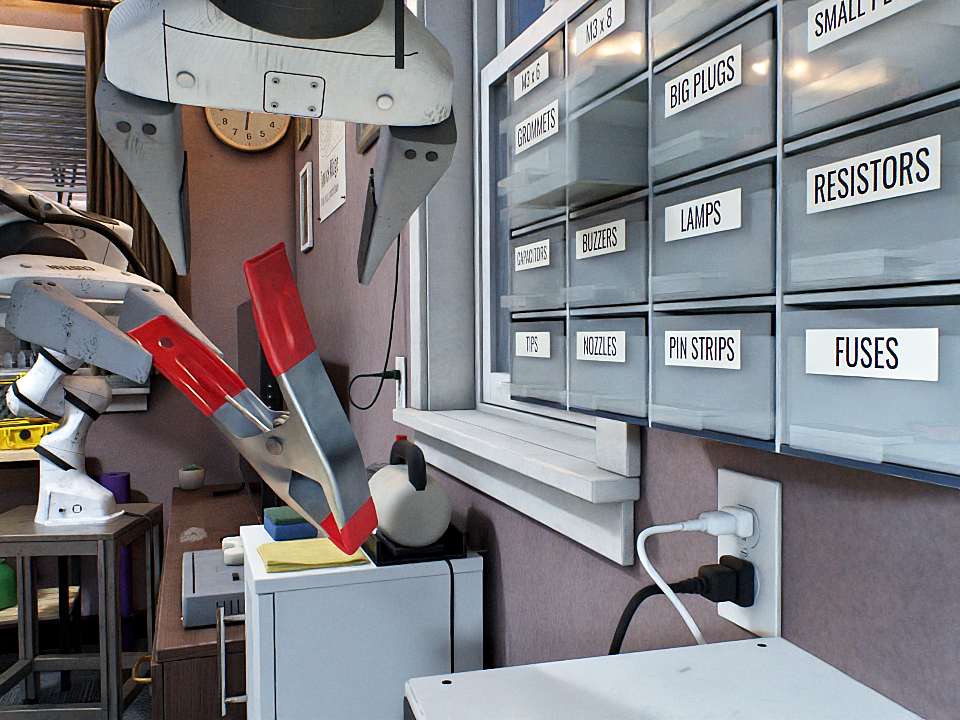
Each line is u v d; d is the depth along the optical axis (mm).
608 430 794
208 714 1442
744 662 449
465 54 1443
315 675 1079
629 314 524
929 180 276
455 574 1137
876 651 508
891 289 297
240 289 3119
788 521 581
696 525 601
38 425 2620
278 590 1056
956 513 453
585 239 514
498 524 1131
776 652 462
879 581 505
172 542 2138
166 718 1420
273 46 273
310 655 1076
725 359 382
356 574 1088
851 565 526
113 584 2140
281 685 1065
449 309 1447
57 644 2943
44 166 2916
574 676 432
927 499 471
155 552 2488
